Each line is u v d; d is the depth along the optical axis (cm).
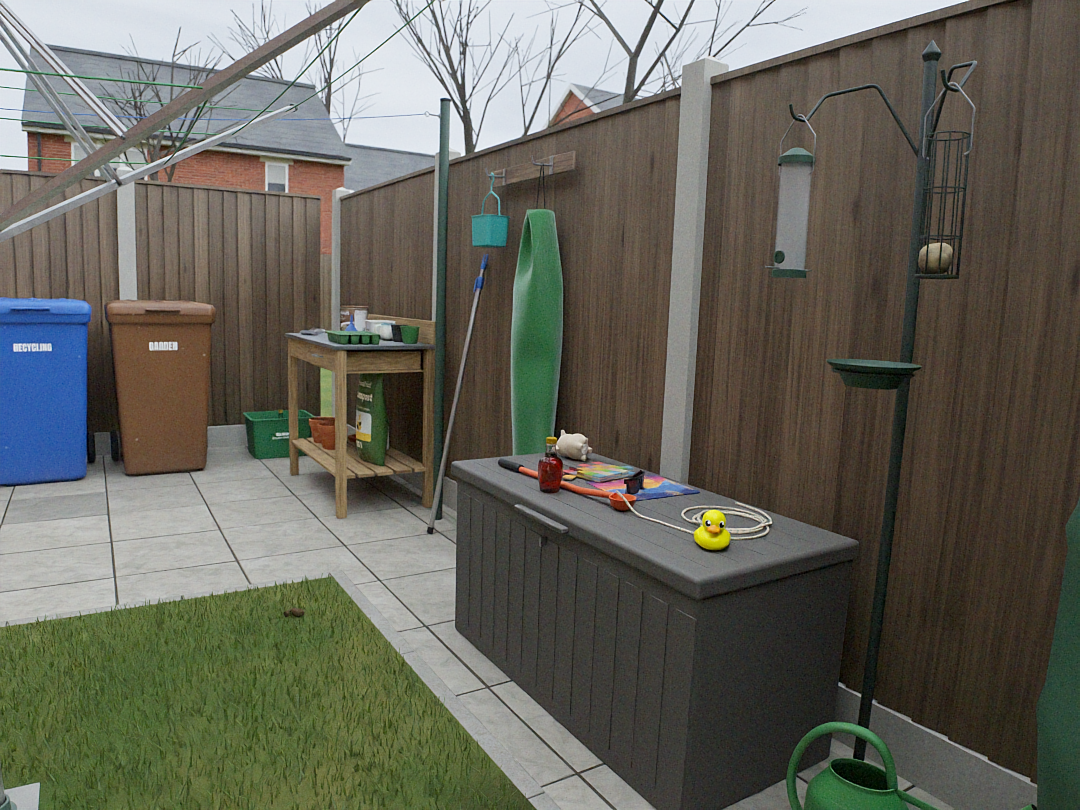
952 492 163.0
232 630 240.3
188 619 245.8
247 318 515.1
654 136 243.2
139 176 177.4
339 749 178.6
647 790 164.2
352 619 253.2
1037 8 141.6
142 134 117.6
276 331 527.1
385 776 170.1
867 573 182.4
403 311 439.5
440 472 346.6
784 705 168.7
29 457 394.3
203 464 445.5
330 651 229.0
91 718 185.6
